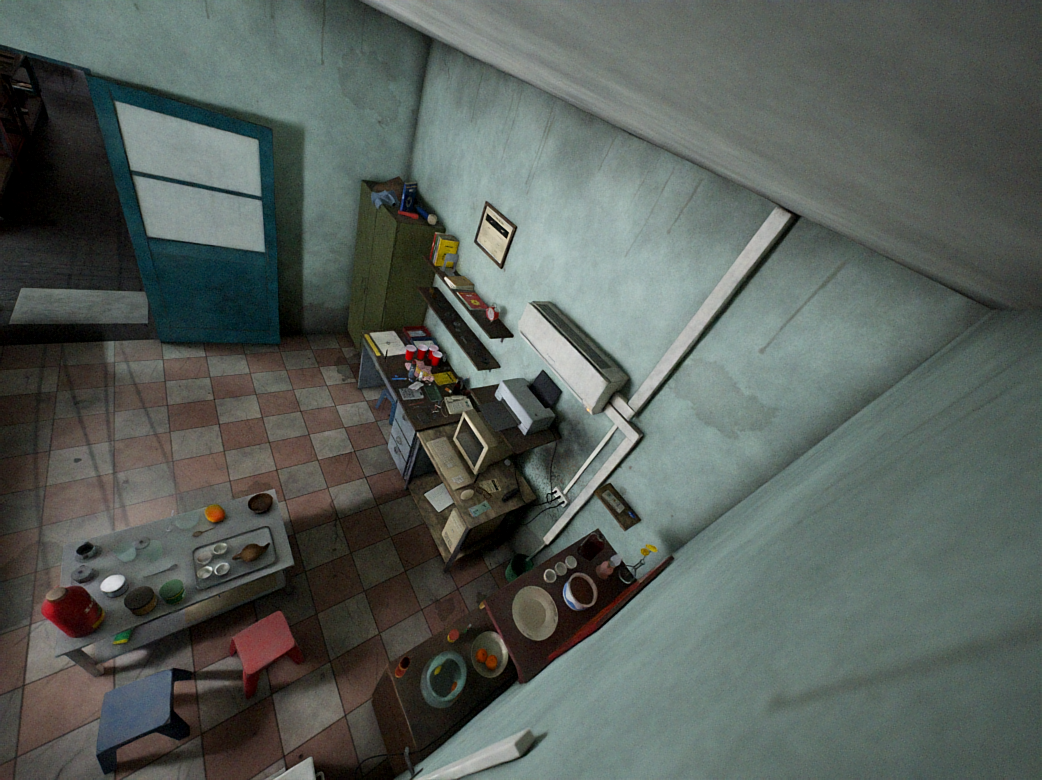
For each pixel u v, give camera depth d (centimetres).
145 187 265.4
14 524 212.9
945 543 17.9
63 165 481.1
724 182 156.5
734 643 26.0
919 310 119.4
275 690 204.0
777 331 150.1
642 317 195.1
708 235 164.5
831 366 138.6
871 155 23.3
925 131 16.1
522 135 240.9
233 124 262.1
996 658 10.7
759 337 155.3
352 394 381.0
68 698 175.4
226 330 358.7
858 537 26.8
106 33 216.3
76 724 170.9
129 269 391.4
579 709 41.2
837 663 15.8
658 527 206.8
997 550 14.7
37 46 206.6
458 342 297.9
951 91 12.2
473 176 286.6
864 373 131.9
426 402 307.5
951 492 22.3
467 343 301.7
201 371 334.0
